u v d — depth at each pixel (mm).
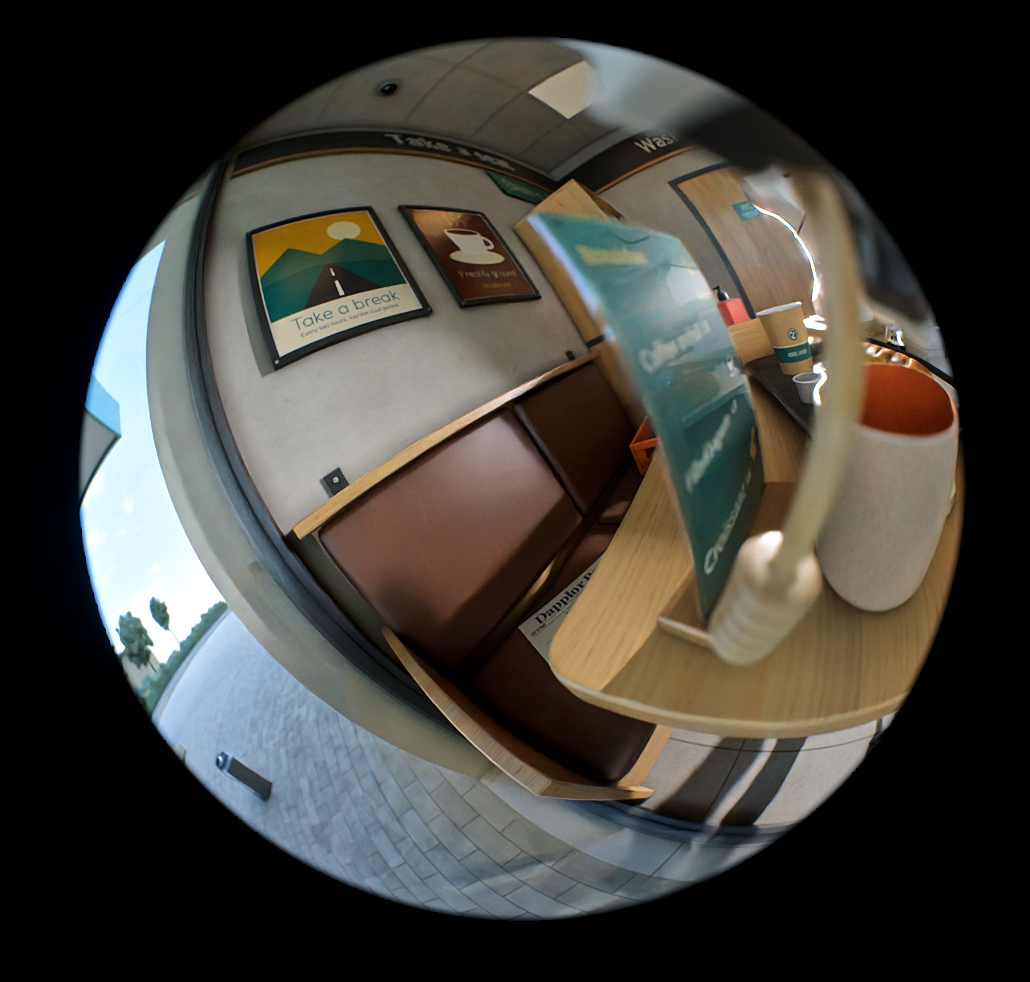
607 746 229
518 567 611
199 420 233
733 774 207
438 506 535
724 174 723
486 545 578
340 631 369
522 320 877
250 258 265
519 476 676
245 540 316
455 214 717
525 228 916
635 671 96
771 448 165
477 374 720
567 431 827
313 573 399
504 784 455
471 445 615
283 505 380
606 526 724
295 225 334
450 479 565
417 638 438
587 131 915
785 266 971
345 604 429
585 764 217
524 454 702
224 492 270
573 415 866
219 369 281
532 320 914
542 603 578
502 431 678
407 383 583
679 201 1188
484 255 786
